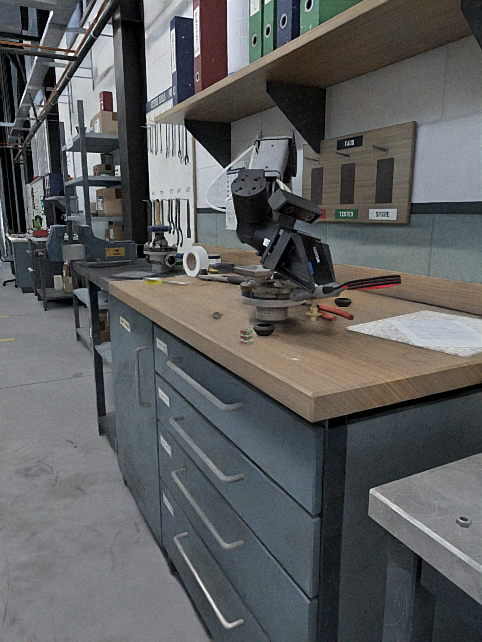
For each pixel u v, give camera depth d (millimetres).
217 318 1099
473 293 1127
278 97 1511
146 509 1690
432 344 864
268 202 838
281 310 1022
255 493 906
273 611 890
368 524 804
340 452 741
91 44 3550
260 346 873
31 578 1559
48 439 2513
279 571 853
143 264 2243
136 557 1652
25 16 6130
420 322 1031
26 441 2492
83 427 2651
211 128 2155
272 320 1021
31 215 9338
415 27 1059
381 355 816
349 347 864
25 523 1835
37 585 1530
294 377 710
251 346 874
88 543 1723
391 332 950
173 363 1183
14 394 3136
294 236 778
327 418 665
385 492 598
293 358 800
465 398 854
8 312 5708
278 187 961
